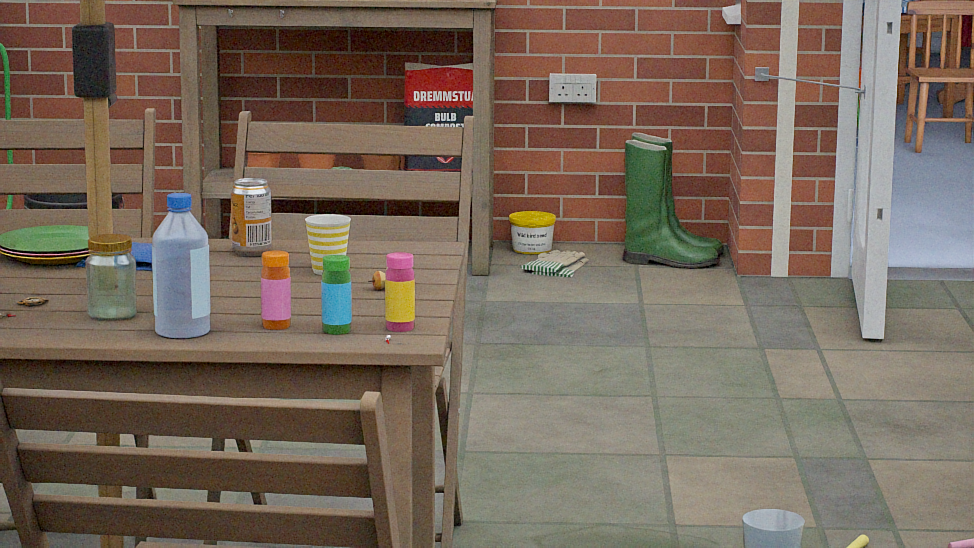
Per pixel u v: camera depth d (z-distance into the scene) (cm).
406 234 414.3
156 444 490.0
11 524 403.7
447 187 416.3
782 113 636.9
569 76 675.3
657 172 655.0
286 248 363.3
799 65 633.4
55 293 332.8
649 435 498.8
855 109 635.8
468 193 415.4
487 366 553.1
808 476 471.6
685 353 566.4
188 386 309.0
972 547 428.2
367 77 681.1
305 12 630.3
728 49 675.0
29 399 247.8
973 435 500.5
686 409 518.4
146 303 327.1
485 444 491.6
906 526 441.8
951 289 634.7
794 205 643.3
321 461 249.9
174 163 689.9
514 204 689.2
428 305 327.1
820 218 644.0
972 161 830.7
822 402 524.7
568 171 686.0
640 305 614.6
